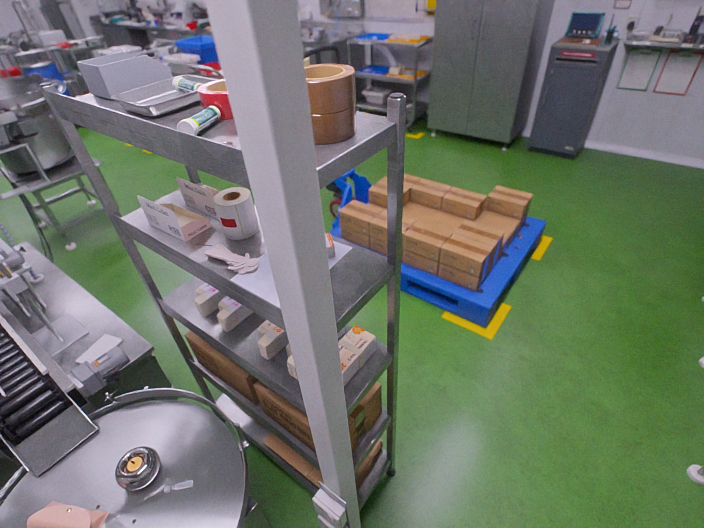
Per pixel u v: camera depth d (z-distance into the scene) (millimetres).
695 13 3002
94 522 994
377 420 1323
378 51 4754
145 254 2938
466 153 3955
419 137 4344
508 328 2182
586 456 1632
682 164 3509
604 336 2100
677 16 3069
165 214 1008
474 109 3865
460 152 3982
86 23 7213
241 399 1416
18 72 5488
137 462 1075
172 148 683
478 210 2538
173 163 4201
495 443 1696
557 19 3535
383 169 3791
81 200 3671
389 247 879
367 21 4633
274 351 1126
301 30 5041
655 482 1541
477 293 2197
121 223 1102
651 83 3379
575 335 2117
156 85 896
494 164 3731
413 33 4382
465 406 1837
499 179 3499
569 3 3424
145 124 695
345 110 616
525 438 1705
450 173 3644
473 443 1702
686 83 3236
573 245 2714
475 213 2514
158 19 6659
